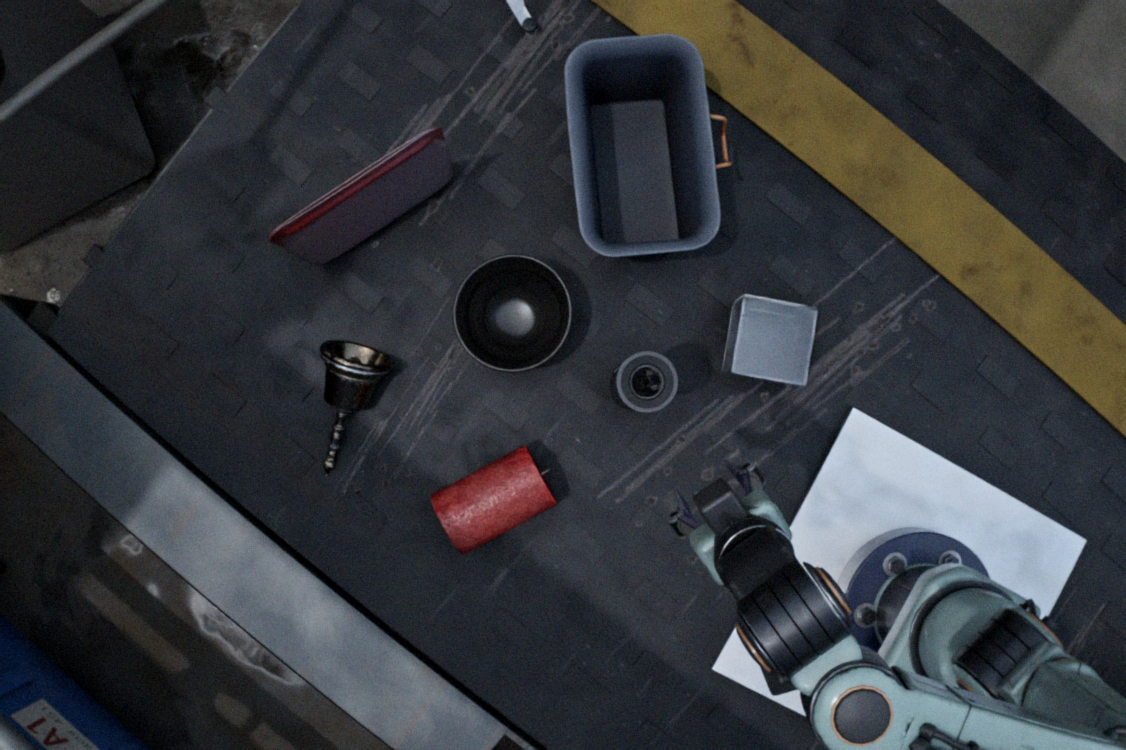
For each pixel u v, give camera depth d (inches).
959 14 74.68
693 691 44.84
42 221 72.15
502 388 45.14
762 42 45.13
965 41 46.91
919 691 20.18
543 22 45.45
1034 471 44.95
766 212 45.24
